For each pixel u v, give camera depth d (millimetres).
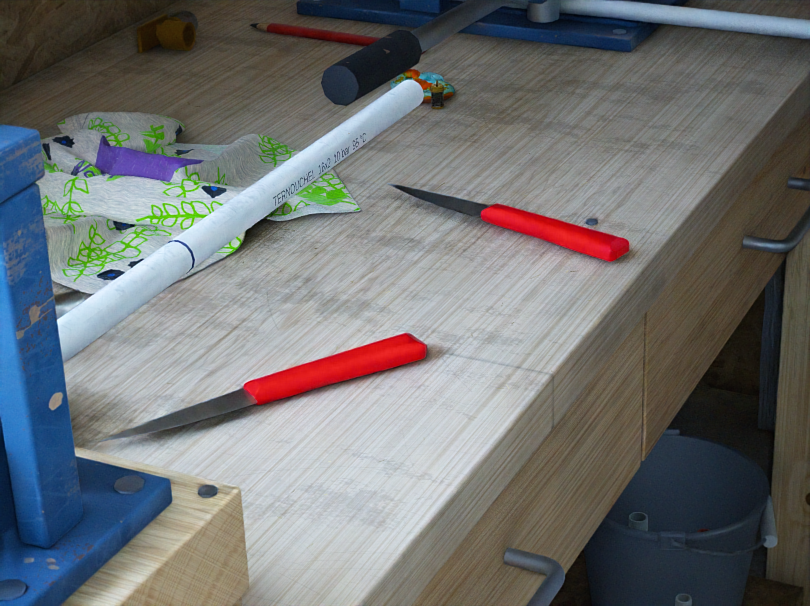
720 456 1926
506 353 1026
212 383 1006
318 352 1035
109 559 673
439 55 1510
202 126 1376
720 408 2757
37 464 645
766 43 1509
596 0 1532
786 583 1975
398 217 1206
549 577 999
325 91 1238
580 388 1049
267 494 900
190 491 717
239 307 1092
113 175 1207
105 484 701
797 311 1831
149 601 669
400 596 856
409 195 1240
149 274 785
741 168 1299
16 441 643
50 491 655
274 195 870
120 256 1157
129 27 1611
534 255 1145
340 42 1548
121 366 1028
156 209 1174
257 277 1129
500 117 1372
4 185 601
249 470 921
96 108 1421
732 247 1374
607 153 1298
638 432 1227
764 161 1357
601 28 1522
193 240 814
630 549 1799
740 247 1396
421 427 954
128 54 1541
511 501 1019
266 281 1123
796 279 1817
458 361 1020
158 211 1173
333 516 880
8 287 614
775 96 1393
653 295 1152
